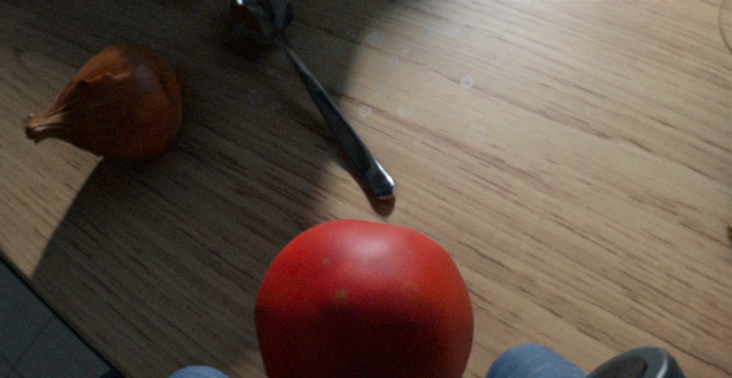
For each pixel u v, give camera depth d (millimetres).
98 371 1012
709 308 189
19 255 248
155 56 239
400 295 154
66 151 274
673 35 250
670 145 223
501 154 234
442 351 157
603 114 235
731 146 218
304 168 245
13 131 289
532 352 100
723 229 202
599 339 192
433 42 269
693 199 210
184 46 296
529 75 251
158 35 304
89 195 257
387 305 153
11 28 338
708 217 206
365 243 164
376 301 153
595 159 226
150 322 221
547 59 254
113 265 237
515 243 214
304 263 164
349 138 244
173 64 290
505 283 207
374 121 251
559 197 220
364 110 255
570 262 207
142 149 238
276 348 161
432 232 222
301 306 157
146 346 216
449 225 222
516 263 210
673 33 251
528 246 213
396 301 153
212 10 306
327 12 290
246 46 287
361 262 158
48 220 255
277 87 270
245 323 215
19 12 345
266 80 273
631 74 243
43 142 280
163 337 217
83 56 308
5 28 339
